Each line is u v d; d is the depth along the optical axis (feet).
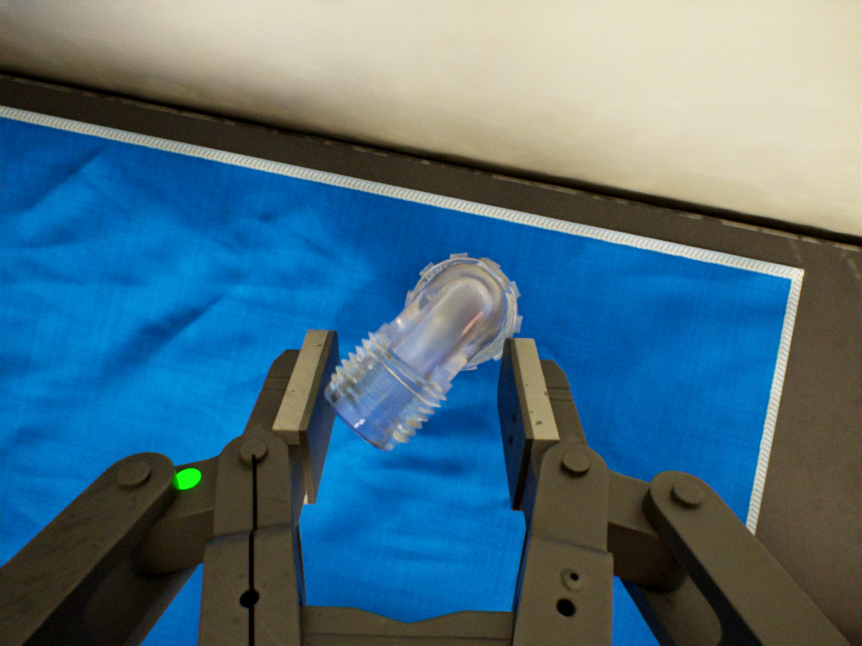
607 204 0.571
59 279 0.581
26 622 0.233
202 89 0.563
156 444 0.569
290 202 0.578
